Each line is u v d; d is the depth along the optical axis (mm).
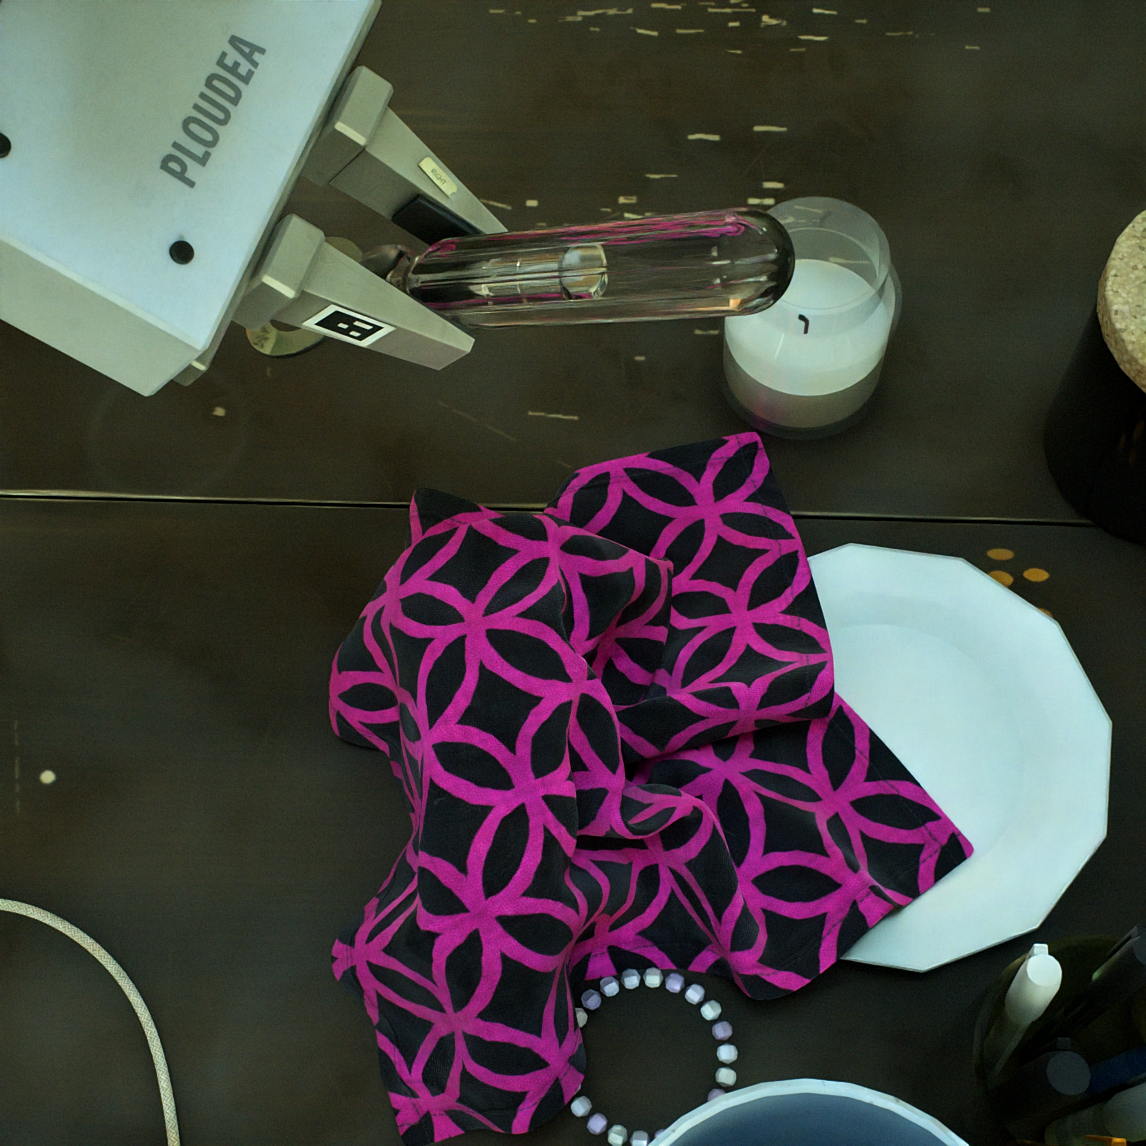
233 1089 559
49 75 380
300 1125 553
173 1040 567
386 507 654
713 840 539
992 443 648
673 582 626
